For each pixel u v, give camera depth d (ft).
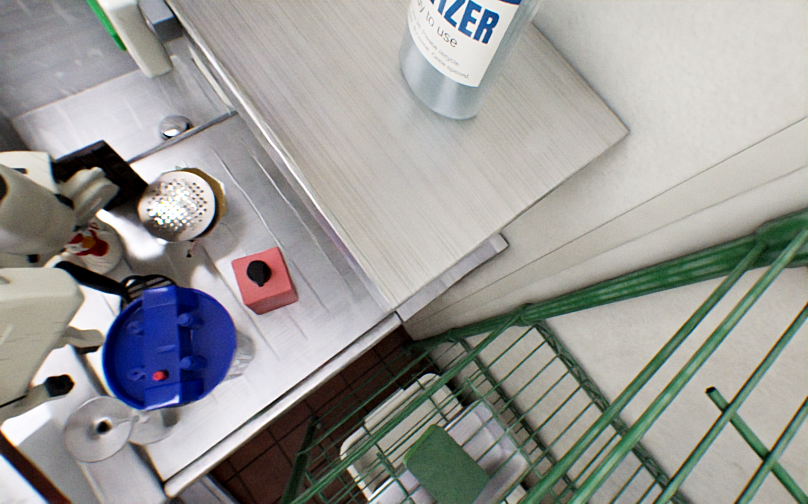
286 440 4.817
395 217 0.875
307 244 2.636
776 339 1.091
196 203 2.379
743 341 1.178
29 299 0.959
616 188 1.241
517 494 3.916
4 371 1.025
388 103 0.959
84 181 1.800
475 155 0.961
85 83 3.577
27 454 3.678
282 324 2.459
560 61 1.106
